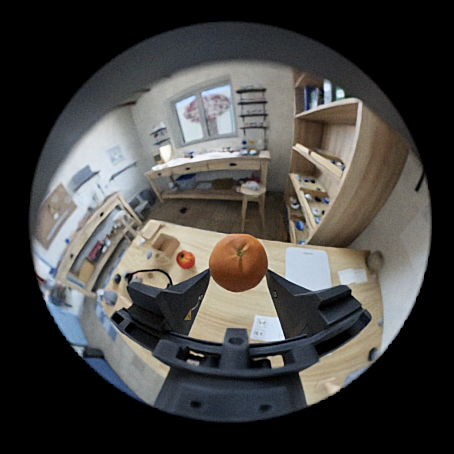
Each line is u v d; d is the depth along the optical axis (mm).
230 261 84
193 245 414
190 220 1725
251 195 1016
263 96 836
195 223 1660
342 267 245
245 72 578
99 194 1144
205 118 1428
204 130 1599
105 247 1130
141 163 1976
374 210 206
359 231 309
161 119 1305
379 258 146
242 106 1030
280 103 852
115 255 1335
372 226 236
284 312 59
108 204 1109
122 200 1365
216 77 697
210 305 255
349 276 212
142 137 1628
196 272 334
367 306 106
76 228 704
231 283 79
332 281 228
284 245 362
